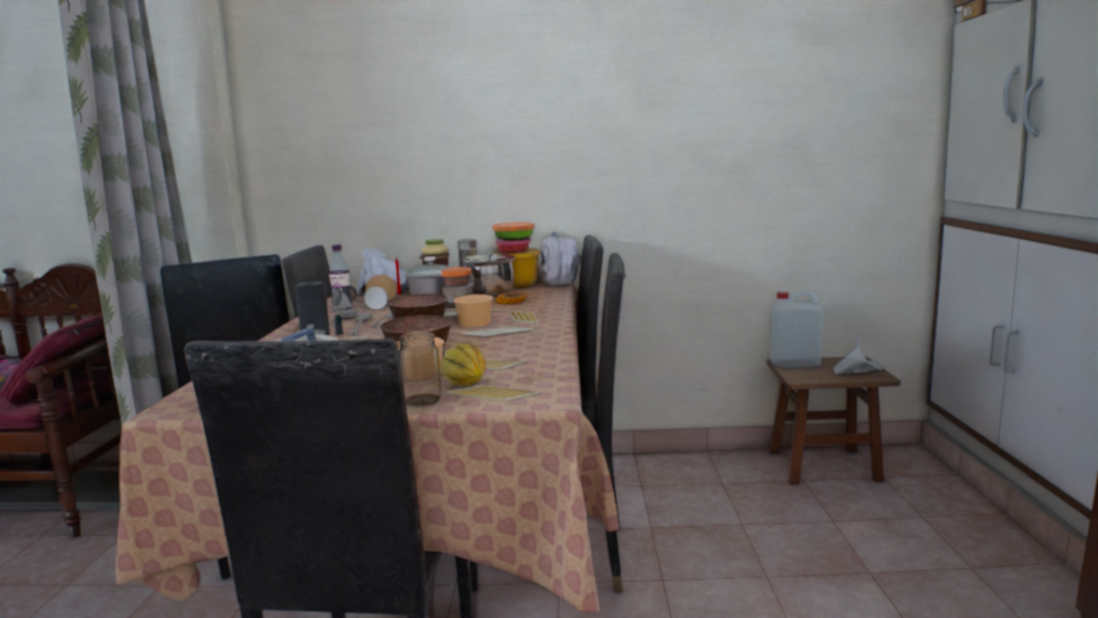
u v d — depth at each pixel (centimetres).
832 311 281.0
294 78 266.1
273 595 137.5
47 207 278.6
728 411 290.9
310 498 130.7
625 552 220.7
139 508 137.6
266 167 273.5
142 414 140.3
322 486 129.7
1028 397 219.9
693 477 270.0
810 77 262.0
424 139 270.0
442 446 134.7
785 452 288.4
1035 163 212.1
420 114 268.0
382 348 120.4
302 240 279.4
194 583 144.3
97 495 265.9
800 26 258.2
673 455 290.5
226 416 127.1
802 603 191.2
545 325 202.4
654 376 288.3
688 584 202.6
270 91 267.3
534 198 274.0
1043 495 215.6
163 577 143.1
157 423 135.5
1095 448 190.0
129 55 226.8
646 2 257.7
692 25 259.0
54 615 195.5
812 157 268.3
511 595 200.9
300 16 261.2
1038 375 214.6
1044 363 211.6
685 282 279.7
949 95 262.1
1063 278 201.7
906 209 271.7
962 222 255.4
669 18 258.7
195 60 254.7
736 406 290.4
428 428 134.0
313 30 262.2
